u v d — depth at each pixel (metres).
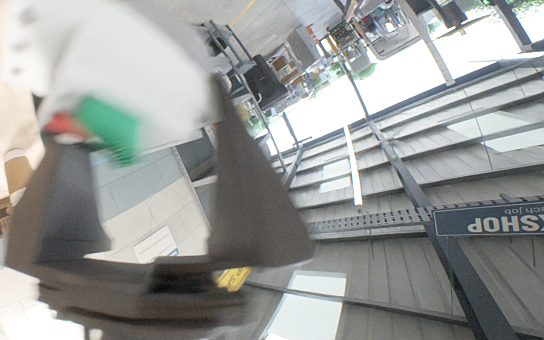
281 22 2.046
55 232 0.066
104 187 1.124
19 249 0.056
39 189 0.066
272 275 2.473
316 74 4.482
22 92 0.178
